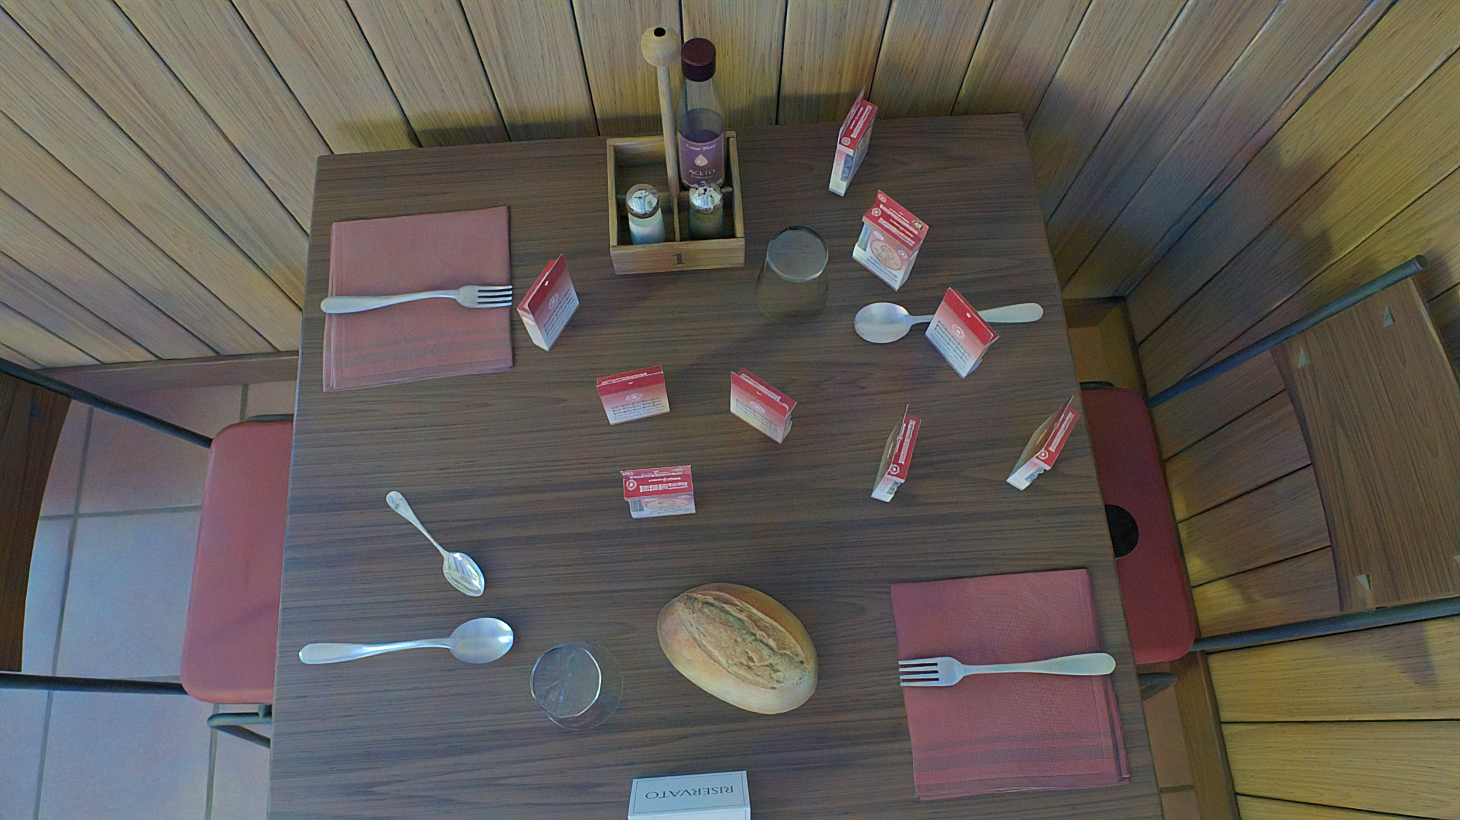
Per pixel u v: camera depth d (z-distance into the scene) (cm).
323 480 89.6
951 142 102.2
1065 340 94.6
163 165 109.3
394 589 86.3
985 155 101.7
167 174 111.9
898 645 84.6
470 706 82.9
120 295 139.0
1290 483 122.3
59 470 167.3
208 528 117.4
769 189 100.2
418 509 88.8
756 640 77.5
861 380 93.1
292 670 83.9
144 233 123.1
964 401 92.4
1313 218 113.8
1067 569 86.6
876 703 83.1
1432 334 88.7
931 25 96.8
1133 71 106.2
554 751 81.7
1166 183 130.6
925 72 104.1
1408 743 102.6
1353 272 107.3
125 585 160.6
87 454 168.4
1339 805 115.5
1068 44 101.3
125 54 91.3
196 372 165.7
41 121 99.6
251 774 150.6
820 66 101.9
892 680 83.8
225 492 118.9
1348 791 113.4
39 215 116.8
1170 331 151.7
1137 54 103.4
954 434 91.3
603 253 97.7
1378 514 94.5
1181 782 150.6
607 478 89.8
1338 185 108.7
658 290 96.3
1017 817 80.0
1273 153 120.7
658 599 86.1
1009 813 80.1
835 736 82.2
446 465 90.2
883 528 88.3
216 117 101.8
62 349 155.3
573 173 100.8
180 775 150.5
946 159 101.5
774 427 87.3
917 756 81.3
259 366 165.3
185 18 87.5
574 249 97.8
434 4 88.8
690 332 94.8
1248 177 126.8
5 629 94.6
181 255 129.3
